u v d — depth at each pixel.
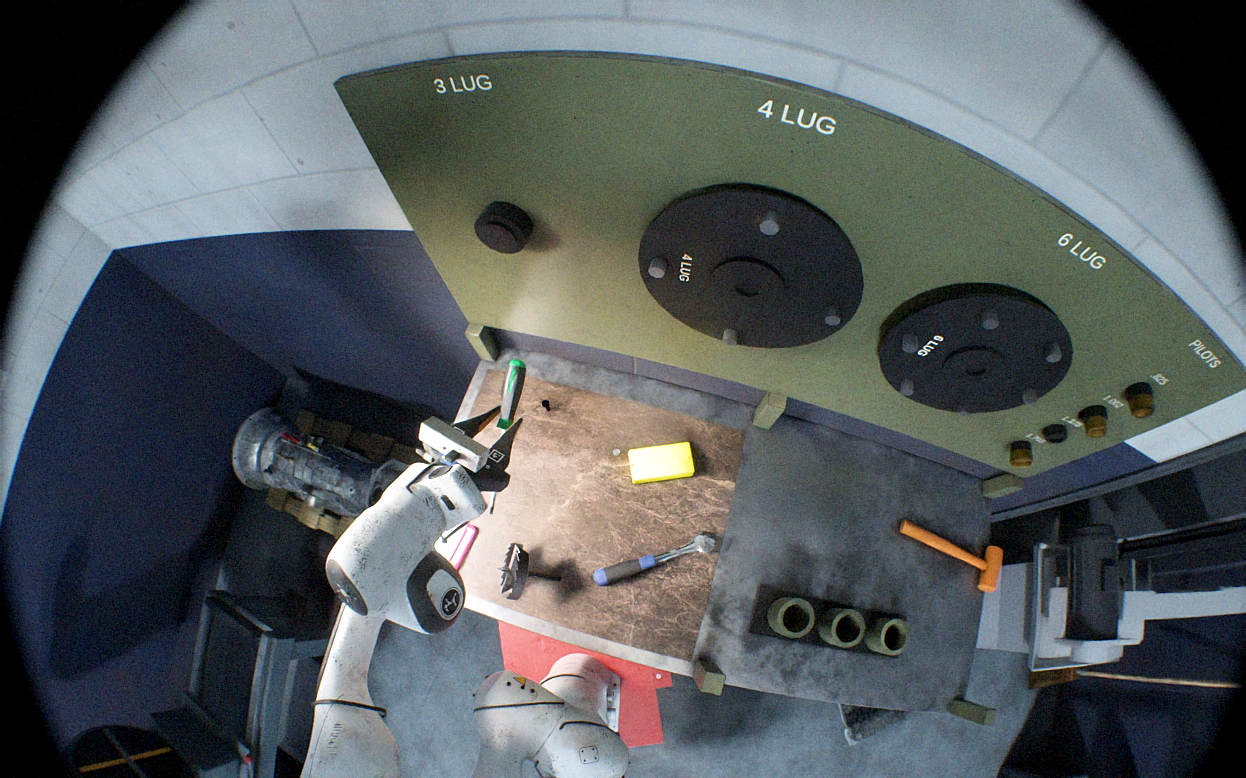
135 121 0.303
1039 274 0.335
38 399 0.610
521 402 0.969
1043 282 0.341
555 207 0.509
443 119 0.380
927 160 0.289
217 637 1.152
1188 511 0.885
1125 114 0.140
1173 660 0.854
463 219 0.562
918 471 0.919
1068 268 0.304
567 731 0.525
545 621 0.842
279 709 1.131
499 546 0.882
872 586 0.850
